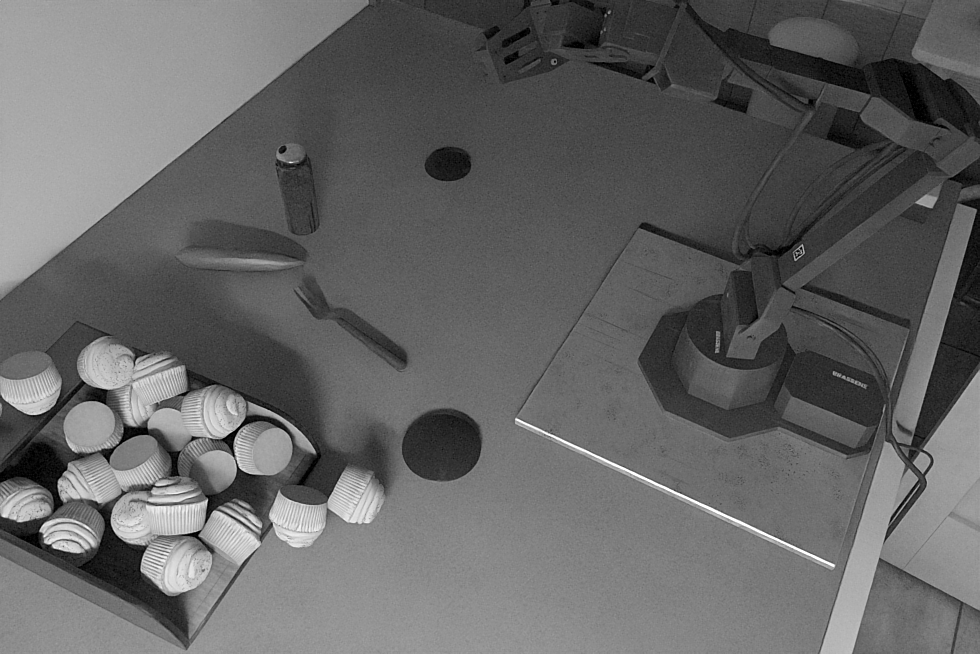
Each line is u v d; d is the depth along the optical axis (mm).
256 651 927
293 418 1042
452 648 934
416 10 1744
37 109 1163
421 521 1029
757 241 1348
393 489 1055
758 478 1066
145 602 949
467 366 1177
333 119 1512
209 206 1363
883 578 1913
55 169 1227
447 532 1021
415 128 1502
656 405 1131
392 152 1460
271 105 1532
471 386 1156
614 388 1146
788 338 1210
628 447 1089
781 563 1008
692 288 1265
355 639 938
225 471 1014
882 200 923
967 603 1869
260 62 1529
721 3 2803
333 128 1496
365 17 1722
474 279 1280
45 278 1257
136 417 1053
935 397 2231
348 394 1142
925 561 1860
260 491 1039
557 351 1198
